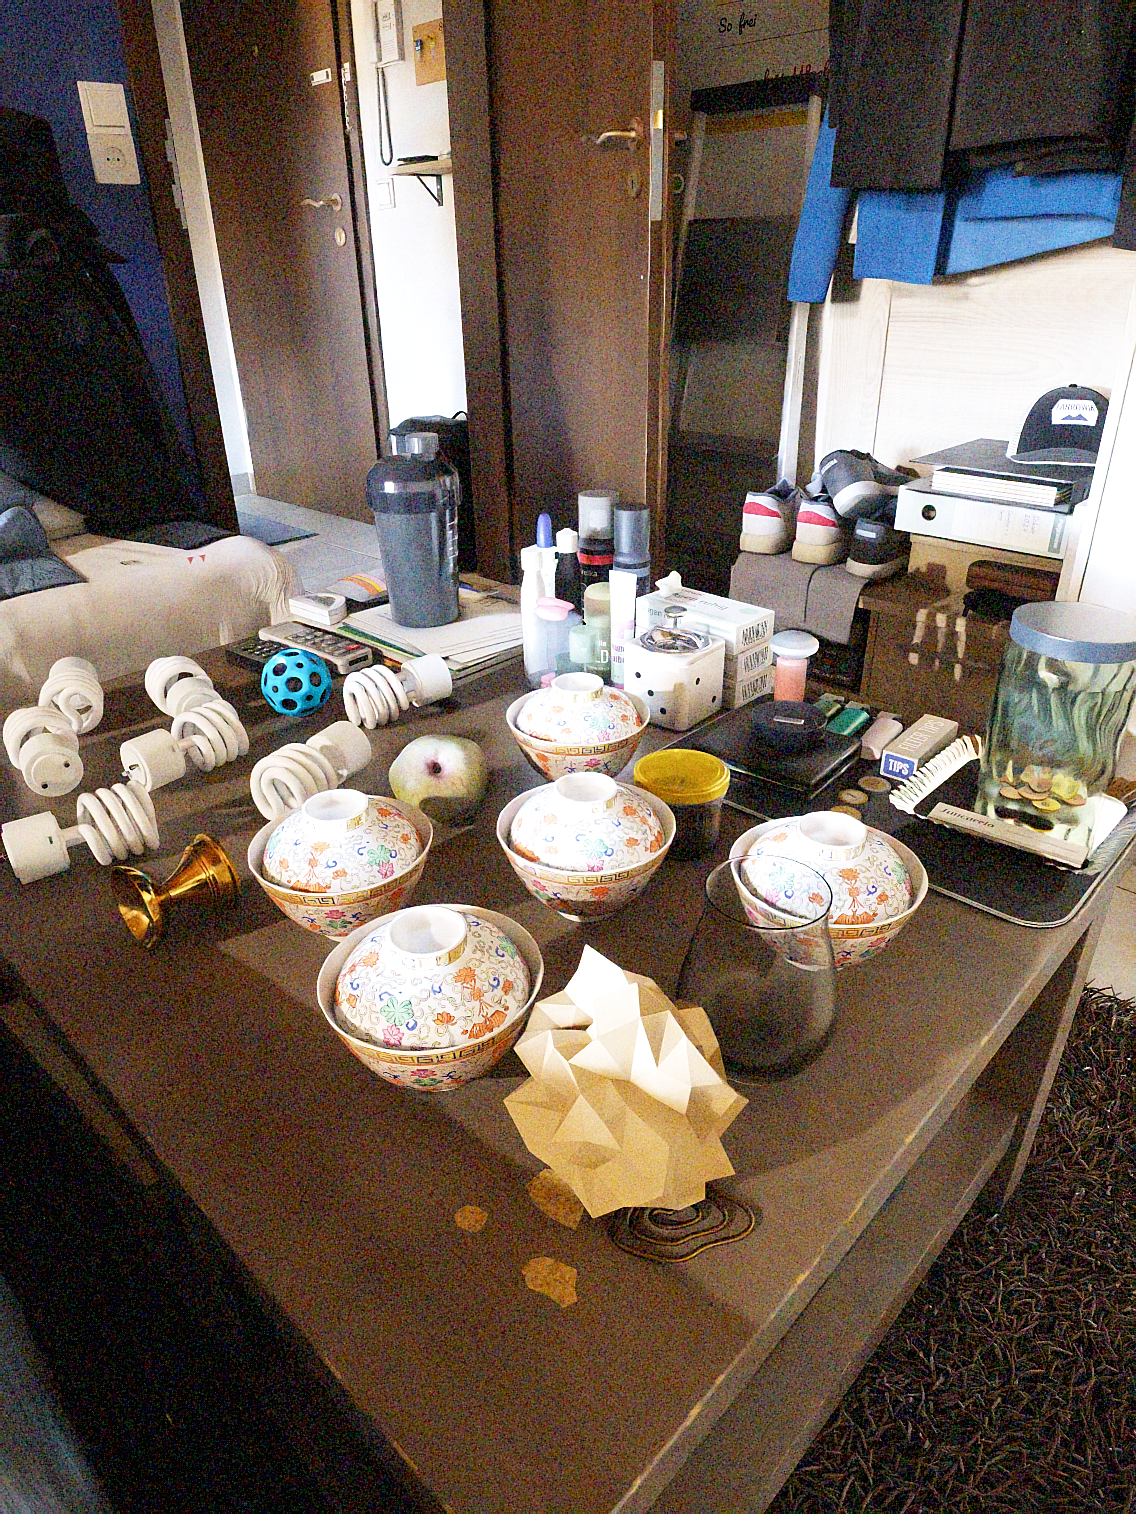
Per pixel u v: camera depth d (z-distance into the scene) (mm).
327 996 478
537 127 1980
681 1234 418
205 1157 460
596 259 1837
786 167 1953
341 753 757
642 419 1785
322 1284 400
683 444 2224
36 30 1520
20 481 1288
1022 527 1587
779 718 772
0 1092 1063
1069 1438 725
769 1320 383
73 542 1362
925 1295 840
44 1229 889
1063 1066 1065
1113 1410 745
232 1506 692
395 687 867
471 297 2455
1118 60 1286
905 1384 753
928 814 719
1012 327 1745
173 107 3309
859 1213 433
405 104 2626
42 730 833
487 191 2289
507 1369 367
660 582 938
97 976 581
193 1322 832
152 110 1673
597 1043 380
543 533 1057
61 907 646
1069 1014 808
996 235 1619
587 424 2037
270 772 707
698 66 2002
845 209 1755
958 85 1403
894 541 1784
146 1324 813
